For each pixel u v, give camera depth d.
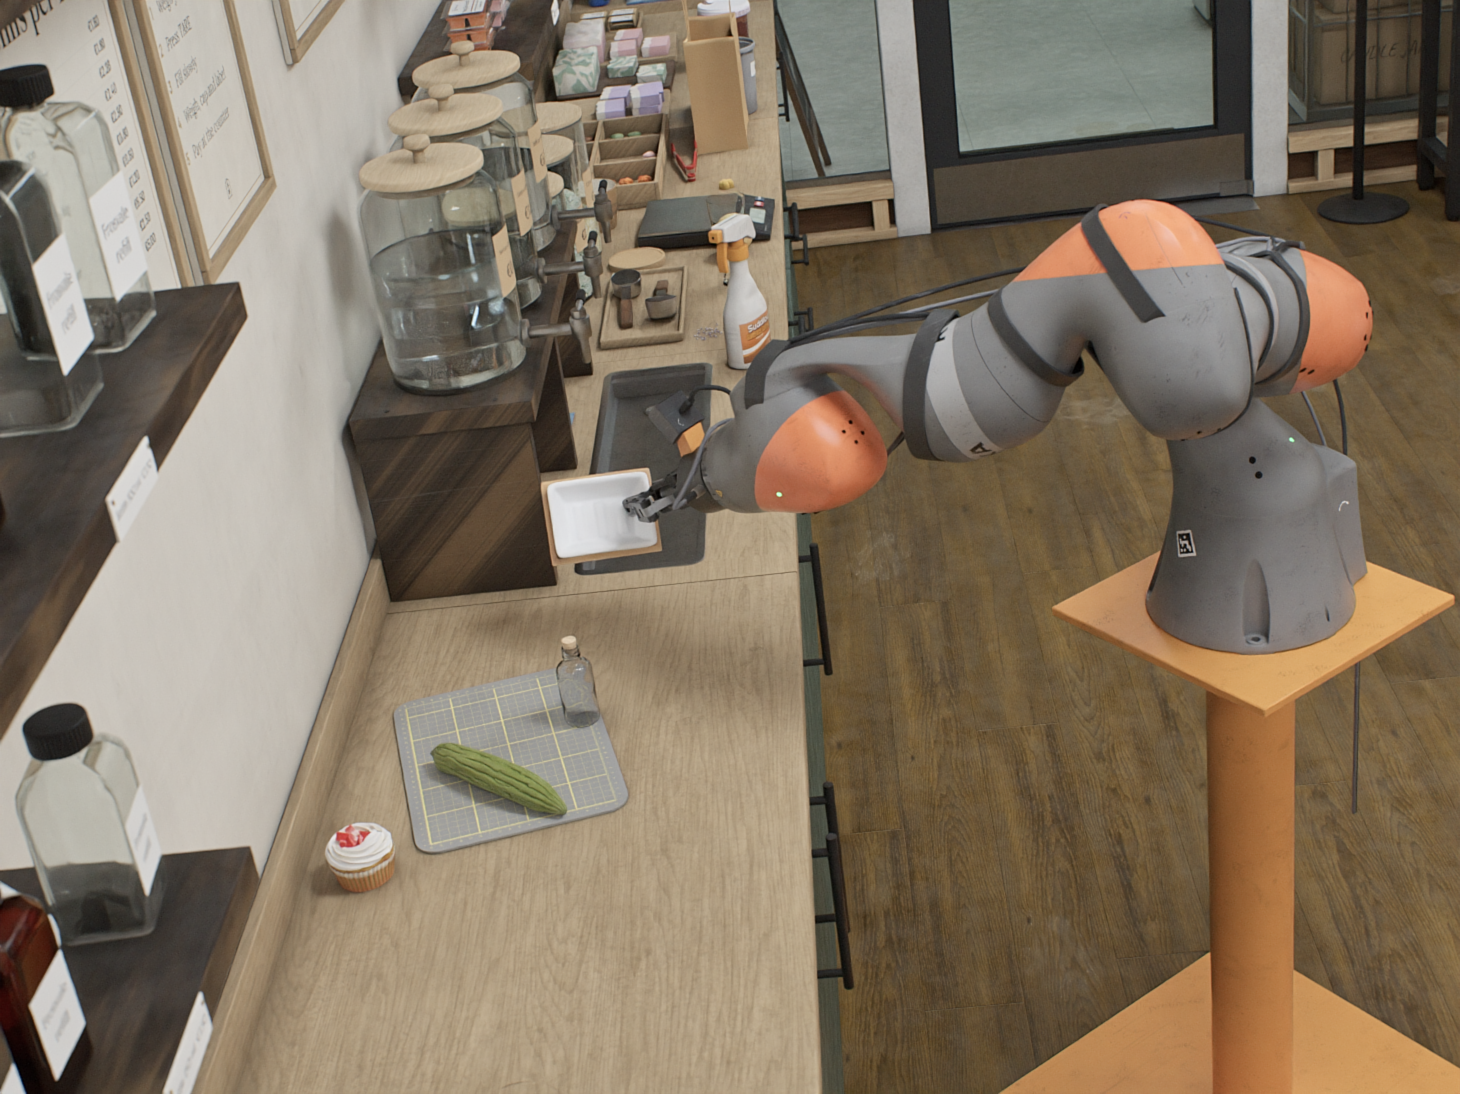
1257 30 5.801
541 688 2.299
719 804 2.065
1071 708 3.760
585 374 3.090
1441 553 4.090
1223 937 2.629
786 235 3.895
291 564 2.167
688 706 2.235
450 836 2.066
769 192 3.758
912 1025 3.062
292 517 2.190
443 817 2.097
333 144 2.549
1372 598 2.411
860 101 7.384
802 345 2.061
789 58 6.453
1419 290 5.267
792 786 2.077
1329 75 6.132
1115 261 1.845
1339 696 3.690
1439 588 3.974
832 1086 2.437
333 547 2.347
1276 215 5.866
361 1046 1.805
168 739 1.739
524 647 2.392
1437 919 3.130
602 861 2.004
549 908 1.948
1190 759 3.575
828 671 2.787
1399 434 4.569
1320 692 3.709
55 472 1.140
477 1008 1.832
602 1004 1.816
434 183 2.335
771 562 2.503
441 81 2.718
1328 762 3.518
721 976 1.830
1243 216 5.891
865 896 3.347
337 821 2.120
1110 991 3.076
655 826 2.045
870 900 3.336
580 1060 1.755
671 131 4.179
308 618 2.211
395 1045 1.801
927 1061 2.990
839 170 6.711
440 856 2.044
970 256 5.871
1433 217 5.706
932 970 3.166
